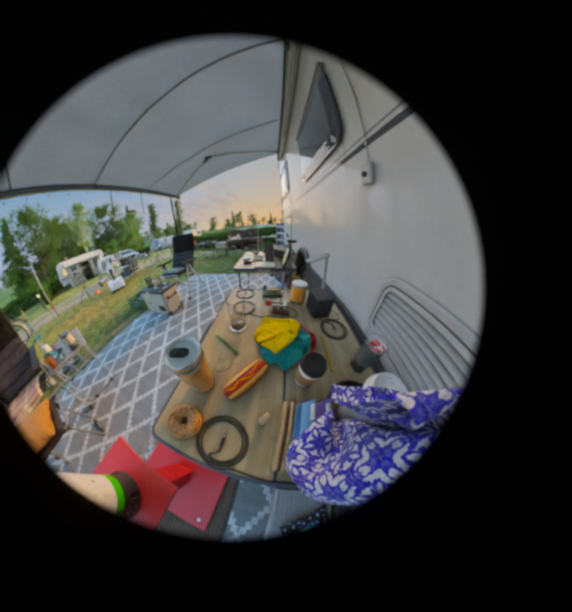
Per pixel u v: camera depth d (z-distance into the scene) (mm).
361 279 359
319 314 439
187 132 730
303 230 1178
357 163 219
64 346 531
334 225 539
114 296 2742
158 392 732
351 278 431
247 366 330
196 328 1445
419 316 104
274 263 1172
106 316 1834
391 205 156
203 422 193
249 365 308
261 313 549
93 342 1175
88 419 350
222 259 4551
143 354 1089
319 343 346
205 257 5354
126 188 1246
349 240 422
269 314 535
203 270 3606
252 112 586
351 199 338
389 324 199
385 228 204
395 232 169
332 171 401
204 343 431
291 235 1837
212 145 1070
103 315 1876
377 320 251
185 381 205
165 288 1623
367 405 55
